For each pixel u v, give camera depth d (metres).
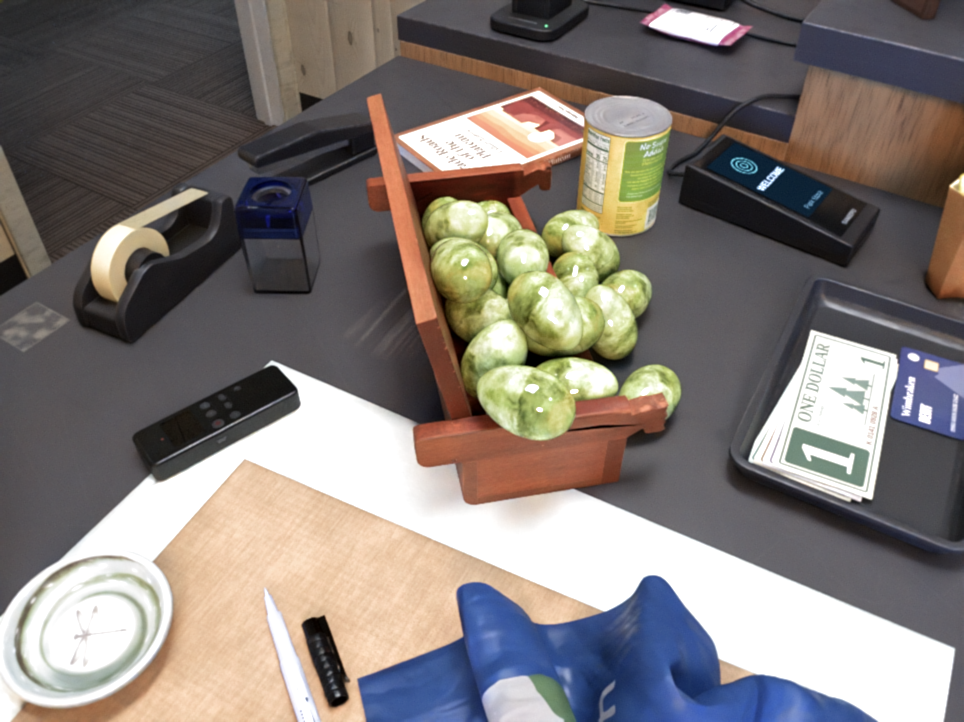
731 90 0.857
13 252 1.966
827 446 0.555
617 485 0.543
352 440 0.571
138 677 0.440
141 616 0.457
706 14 1.015
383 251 0.732
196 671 0.443
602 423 0.499
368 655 0.451
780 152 0.849
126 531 0.515
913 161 0.780
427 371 0.621
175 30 3.243
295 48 2.491
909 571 0.493
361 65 2.390
